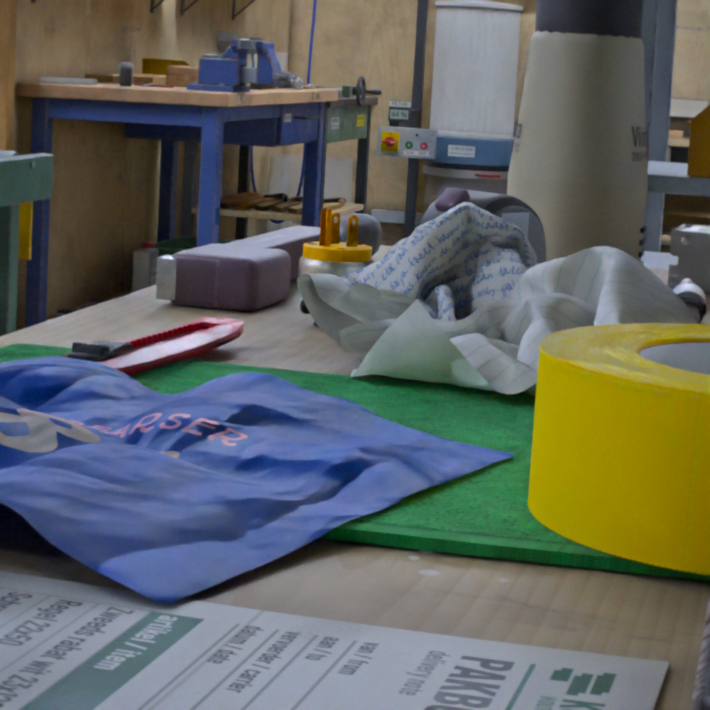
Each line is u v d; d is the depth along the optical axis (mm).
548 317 722
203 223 5091
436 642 423
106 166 5913
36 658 396
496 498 549
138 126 5790
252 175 7333
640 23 1027
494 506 539
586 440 497
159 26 6273
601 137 1011
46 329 842
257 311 936
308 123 5996
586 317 739
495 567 491
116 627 420
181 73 5362
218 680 389
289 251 1035
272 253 956
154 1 6181
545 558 494
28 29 5192
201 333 780
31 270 5235
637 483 484
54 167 5488
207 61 5085
